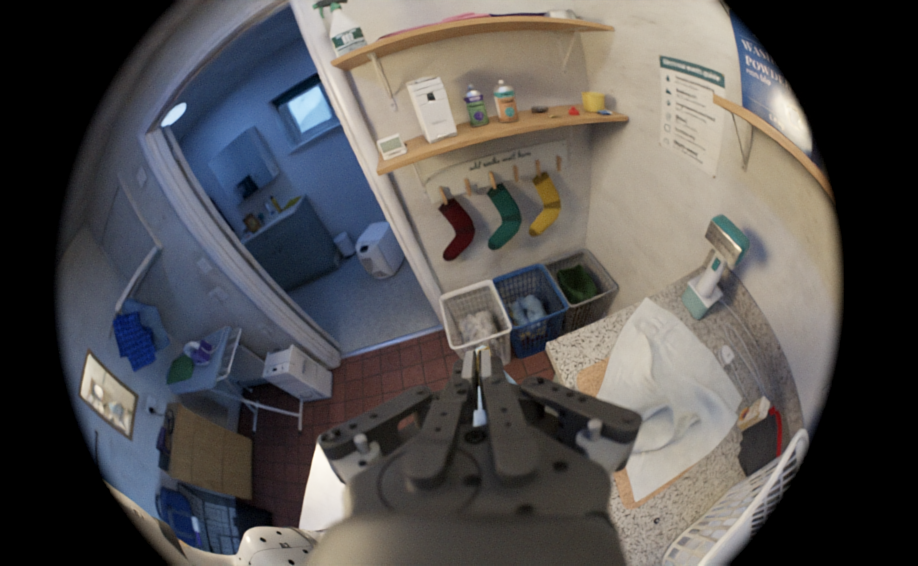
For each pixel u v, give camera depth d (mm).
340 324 2018
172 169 531
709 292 364
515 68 638
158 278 798
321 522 325
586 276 1237
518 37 544
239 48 637
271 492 1067
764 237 226
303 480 1143
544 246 1286
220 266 909
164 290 869
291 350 1326
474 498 51
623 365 431
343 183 2258
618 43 395
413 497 53
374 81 610
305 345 1471
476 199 1020
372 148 769
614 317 515
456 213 1012
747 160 204
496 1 429
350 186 2300
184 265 834
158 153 419
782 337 172
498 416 79
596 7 333
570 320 1324
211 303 1062
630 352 440
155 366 861
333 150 1991
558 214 1063
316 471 418
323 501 363
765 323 243
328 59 498
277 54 1124
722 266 306
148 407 634
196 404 1162
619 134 685
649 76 384
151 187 482
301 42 1130
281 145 1786
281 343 1441
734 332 337
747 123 146
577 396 86
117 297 575
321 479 403
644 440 287
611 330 498
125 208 421
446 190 950
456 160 882
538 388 99
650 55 319
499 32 529
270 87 1339
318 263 2413
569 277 1267
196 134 1269
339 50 413
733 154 247
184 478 526
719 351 331
